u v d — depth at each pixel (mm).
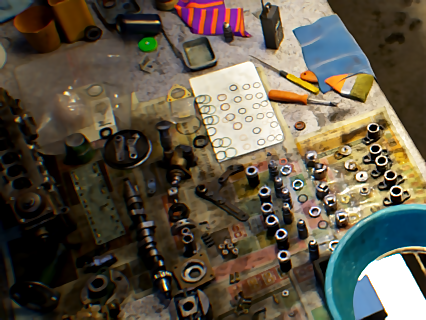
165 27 2602
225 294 2107
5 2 2626
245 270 2143
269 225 2157
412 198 2259
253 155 2337
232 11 2628
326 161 2325
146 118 2408
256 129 2381
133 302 2098
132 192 2228
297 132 2382
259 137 2365
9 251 2177
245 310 2081
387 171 2263
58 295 2049
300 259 2159
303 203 2251
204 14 2619
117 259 2152
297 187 2269
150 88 2470
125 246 2182
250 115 2409
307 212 2236
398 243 2076
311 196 2263
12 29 2595
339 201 2254
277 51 2549
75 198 2263
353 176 2298
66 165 2321
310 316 2073
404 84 3635
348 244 1989
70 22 2512
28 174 2051
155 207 2246
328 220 2222
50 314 2081
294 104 2437
